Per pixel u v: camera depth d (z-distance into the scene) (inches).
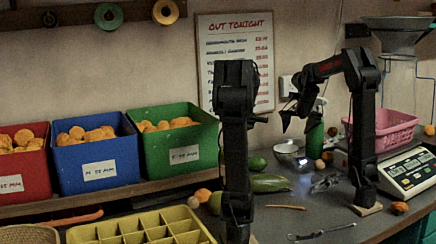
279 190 43.04
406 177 37.96
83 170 35.26
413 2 68.71
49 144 39.60
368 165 35.77
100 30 45.27
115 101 47.34
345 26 61.33
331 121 63.19
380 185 38.99
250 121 43.03
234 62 30.40
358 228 33.12
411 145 42.78
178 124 46.27
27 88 42.57
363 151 35.41
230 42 52.22
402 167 39.46
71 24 43.06
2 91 41.34
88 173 35.54
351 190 41.13
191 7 49.72
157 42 48.51
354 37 62.35
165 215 36.85
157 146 38.15
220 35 51.44
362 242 30.86
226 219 31.70
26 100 42.70
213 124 40.31
